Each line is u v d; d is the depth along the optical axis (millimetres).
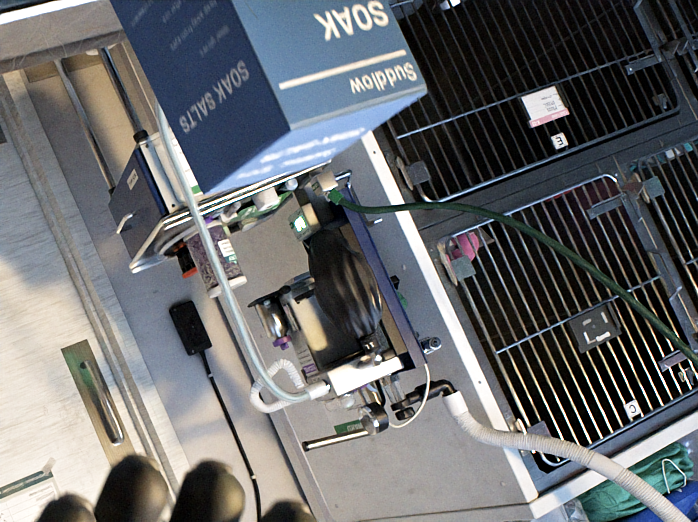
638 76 2505
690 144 2471
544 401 2099
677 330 2294
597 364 2546
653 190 2310
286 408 2723
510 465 2046
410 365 2037
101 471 2733
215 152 312
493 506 2136
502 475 2077
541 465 2278
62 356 2766
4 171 2825
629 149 2338
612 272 2227
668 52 2407
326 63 288
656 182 2318
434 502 2304
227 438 2783
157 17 313
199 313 2835
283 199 2118
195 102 312
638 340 2416
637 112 2540
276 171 333
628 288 2390
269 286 2590
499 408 2079
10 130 2836
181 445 2737
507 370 2824
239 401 2817
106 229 2799
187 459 2734
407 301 2084
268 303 2183
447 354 2096
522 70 2796
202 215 1877
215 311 2851
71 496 180
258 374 1979
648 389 2438
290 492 2808
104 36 571
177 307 2790
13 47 536
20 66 558
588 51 2600
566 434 2511
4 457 2659
